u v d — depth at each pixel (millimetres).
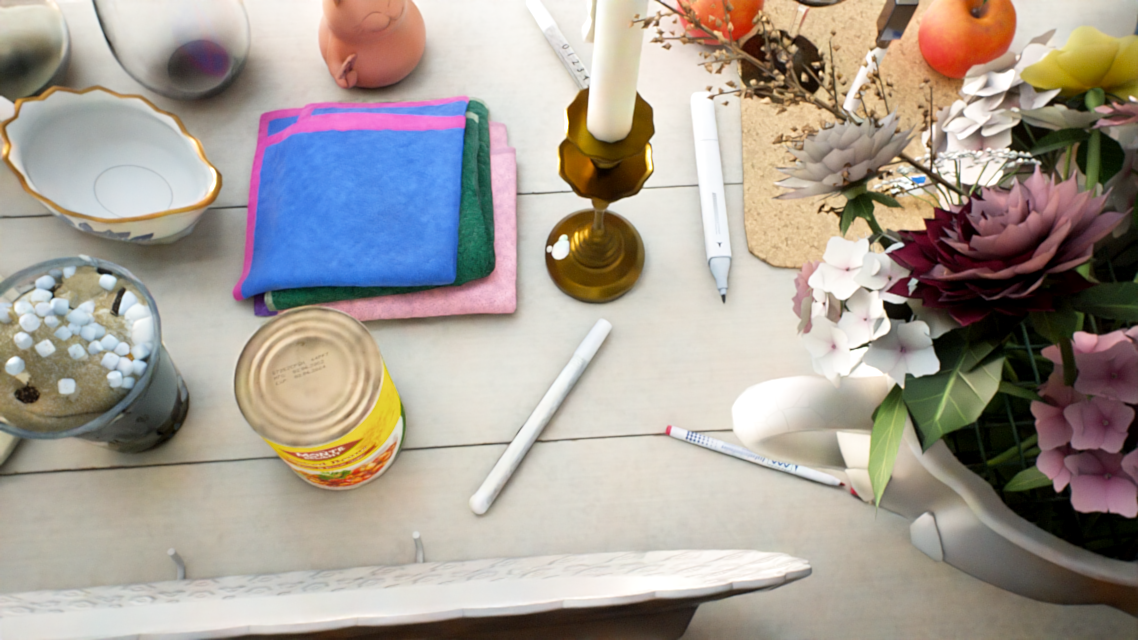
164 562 596
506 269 650
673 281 669
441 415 632
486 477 618
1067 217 333
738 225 685
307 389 533
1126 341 388
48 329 505
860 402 460
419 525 607
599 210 601
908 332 368
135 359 527
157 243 668
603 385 642
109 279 537
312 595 547
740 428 469
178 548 599
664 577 517
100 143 668
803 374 648
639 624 421
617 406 637
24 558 594
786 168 399
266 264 637
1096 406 380
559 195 690
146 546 599
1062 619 598
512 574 561
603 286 652
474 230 636
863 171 372
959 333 371
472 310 641
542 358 647
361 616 353
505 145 697
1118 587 462
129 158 671
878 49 640
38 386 512
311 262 626
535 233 679
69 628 530
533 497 615
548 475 620
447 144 653
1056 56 440
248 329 649
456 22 739
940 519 473
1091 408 382
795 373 648
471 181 649
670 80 726
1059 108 433
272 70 720
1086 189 437
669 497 617
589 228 636
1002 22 680
